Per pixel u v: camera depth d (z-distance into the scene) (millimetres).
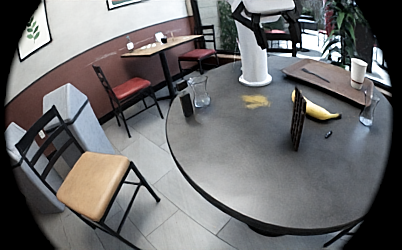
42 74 1366
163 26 2424
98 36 1781
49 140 729
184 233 883
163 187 1209
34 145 948
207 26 2347
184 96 491
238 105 526
